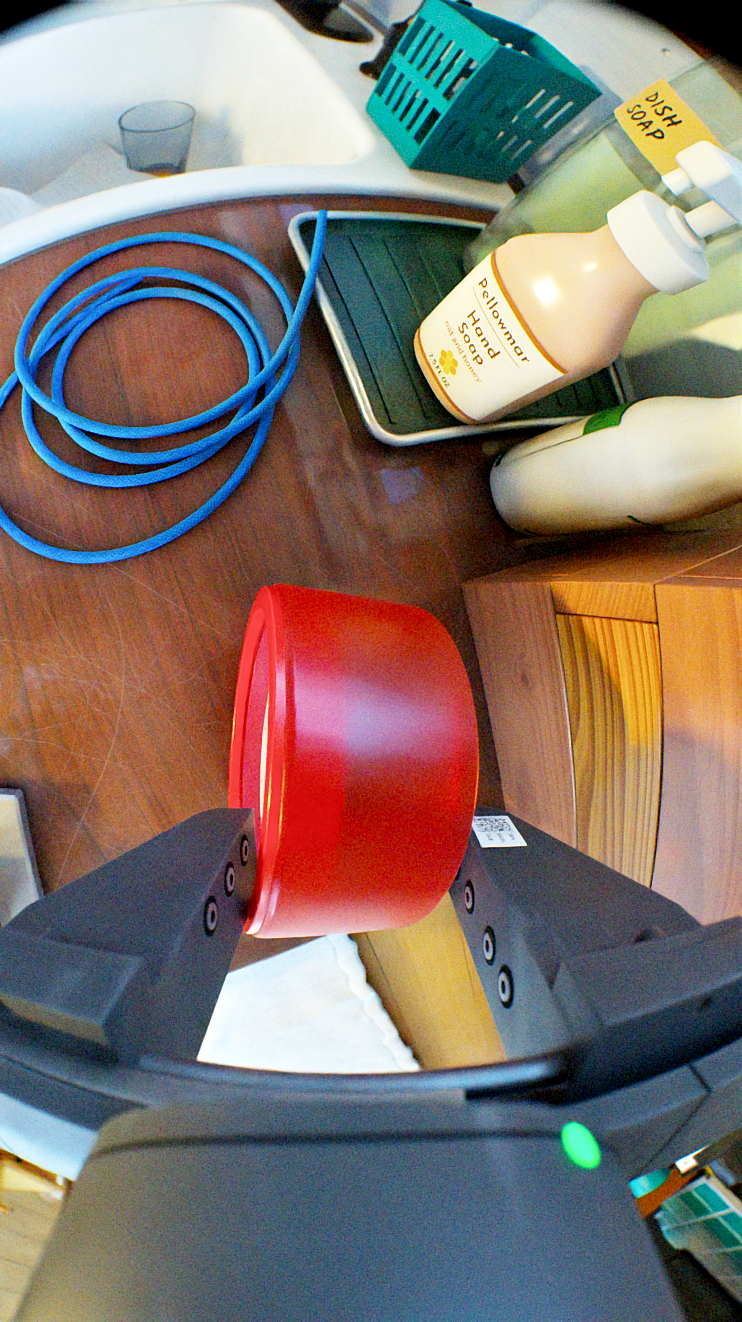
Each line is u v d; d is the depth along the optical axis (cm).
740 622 7.9
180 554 16.5
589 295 8.4
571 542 21.9
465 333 13.0
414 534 19.2
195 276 13.0
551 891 7.3
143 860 8.7
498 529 20.4
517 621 17.2
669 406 10.1
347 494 17.9
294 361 15.3
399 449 18.1
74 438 13.7
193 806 18.8
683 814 11.4
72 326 12.2
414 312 16.2
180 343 14.2
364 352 16.1
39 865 17.1
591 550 19.5
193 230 12.5
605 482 13.0
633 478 11.9
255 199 12.6
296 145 15.4
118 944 5.8
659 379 18.5
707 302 12.3
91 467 14.5
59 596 15.3
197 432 15.5
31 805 16.5
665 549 14.6
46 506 14.3
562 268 8.2
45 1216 73.3
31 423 12.8
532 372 12.3
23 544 14.0
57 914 6.3
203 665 17.7
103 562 15.6
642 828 13.6
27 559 14.5
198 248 12.9
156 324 13.6
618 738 13.7
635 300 7.9
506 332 11.5
